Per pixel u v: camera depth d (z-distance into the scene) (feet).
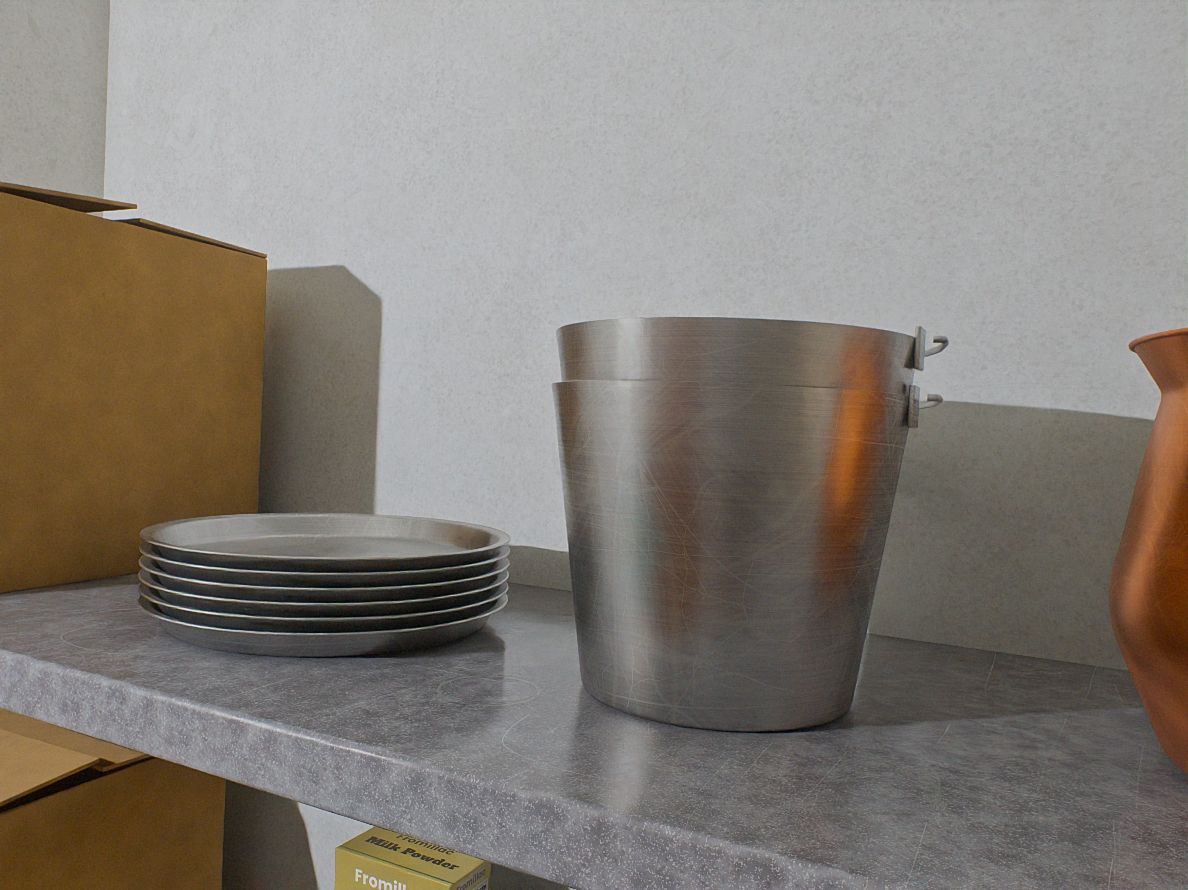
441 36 2.892
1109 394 2.039
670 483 1.423
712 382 1.378
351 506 3.064
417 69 2.936
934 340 1.524
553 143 2.702
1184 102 1.974
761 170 2.409
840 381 1.406
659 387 1.407
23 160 3.381
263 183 3.254
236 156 3.317
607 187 2.619
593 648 1.584
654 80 2.552
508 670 1.774
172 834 2.846
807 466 1.402
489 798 1.225
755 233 2.417
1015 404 2.127
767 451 1.387
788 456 1.392
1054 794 1.270
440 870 2.433
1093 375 2.053
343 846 2.543
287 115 3.200
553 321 2.702
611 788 1.219
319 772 1.366
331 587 1.786
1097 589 2.050
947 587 2.196
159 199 3.511
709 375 1.390
